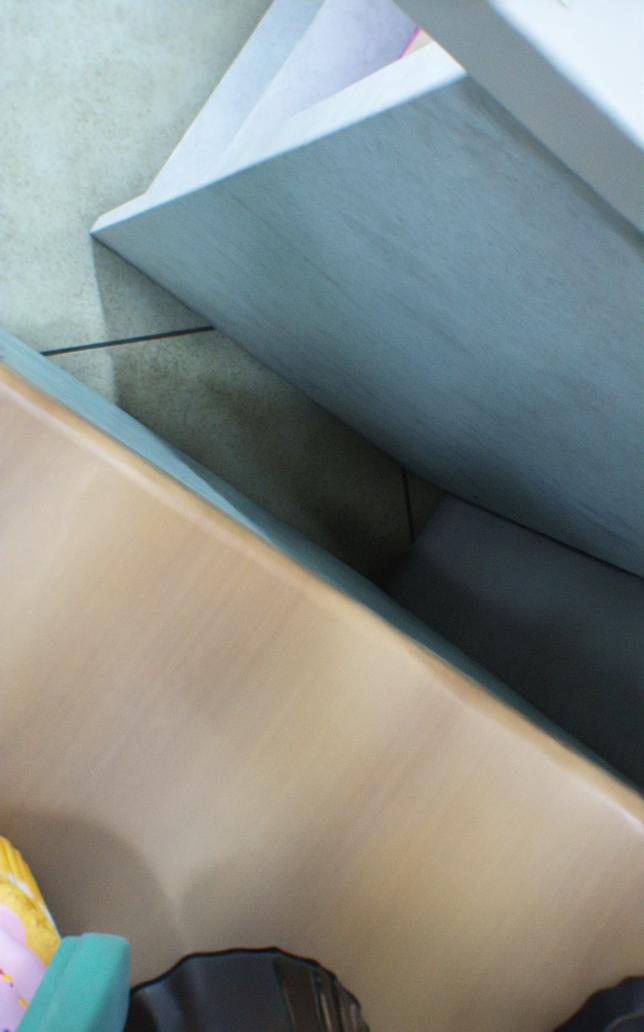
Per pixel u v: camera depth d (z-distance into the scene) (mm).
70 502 233
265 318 781
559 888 281
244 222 525
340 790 261
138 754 246
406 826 267
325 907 265
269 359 1016
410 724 263
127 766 246
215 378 1083
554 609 895
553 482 638
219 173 484
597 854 282
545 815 277
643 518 565
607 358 355
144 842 250
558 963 285
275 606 249
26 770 241
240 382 1090
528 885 279
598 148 198
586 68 183
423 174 309
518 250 316
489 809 272
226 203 512
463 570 1049
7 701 237
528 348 405
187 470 636
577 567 902
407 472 1152
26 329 1030
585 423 455
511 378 465
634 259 270
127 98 1019
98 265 1037
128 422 760
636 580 832
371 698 259
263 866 259
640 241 258
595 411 427
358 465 1137
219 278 747
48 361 894
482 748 269
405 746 263
